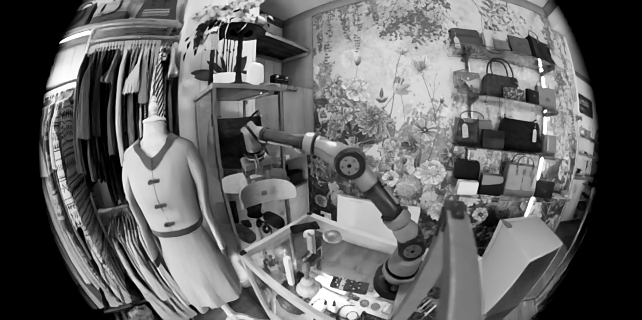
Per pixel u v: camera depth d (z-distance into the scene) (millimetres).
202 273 516
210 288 524
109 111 346
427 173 1278
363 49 1396
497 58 629
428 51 1079
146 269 437
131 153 364
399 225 377
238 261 1012
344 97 1604
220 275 584
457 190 916
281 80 1445
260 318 830
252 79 793
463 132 846
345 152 393
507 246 462
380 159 1510
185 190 485
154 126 425
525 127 573
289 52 1704
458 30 773
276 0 1304
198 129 821
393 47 1240
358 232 790
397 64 1260
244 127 477
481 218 991
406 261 382
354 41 1424
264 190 565
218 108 959
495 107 838
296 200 1920
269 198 584
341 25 1453
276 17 1662
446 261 102
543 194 451
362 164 385
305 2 1393
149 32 598
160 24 562
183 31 676
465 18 780
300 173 1971
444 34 951
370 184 395
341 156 397
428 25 1006
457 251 97
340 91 1615
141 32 539
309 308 381
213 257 582
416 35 1096
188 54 712
